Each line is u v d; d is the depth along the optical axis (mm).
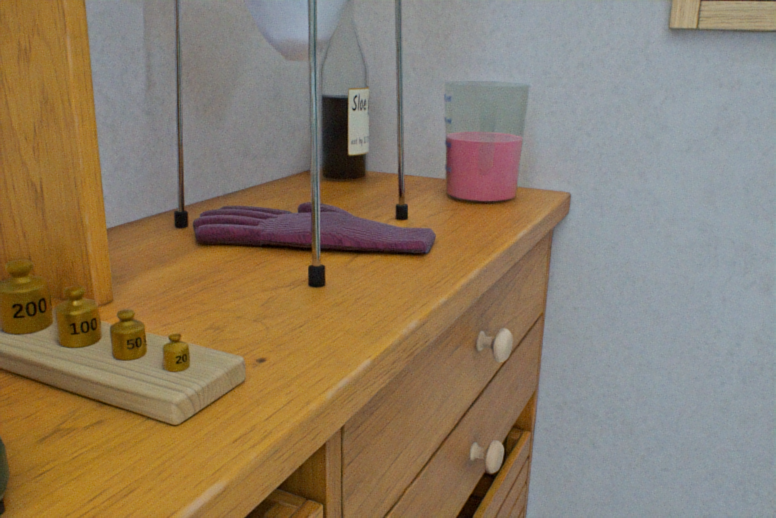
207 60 833
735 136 846
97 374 379
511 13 924
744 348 905
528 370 956
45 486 309
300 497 460
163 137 787
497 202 873
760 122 830
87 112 480
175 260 626
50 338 422
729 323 905
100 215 503
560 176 952
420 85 1005
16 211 524
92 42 680
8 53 485
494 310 756
